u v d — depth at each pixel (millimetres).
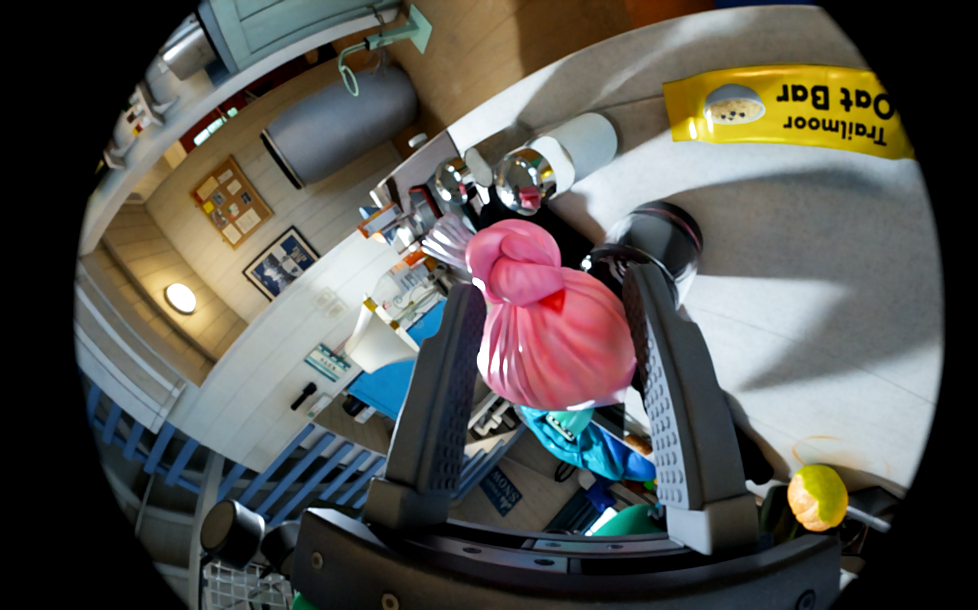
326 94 897
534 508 3168
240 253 1393
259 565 426
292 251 1673
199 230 1103
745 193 92
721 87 58
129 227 517
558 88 124
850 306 69
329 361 1142
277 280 1653
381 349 696
